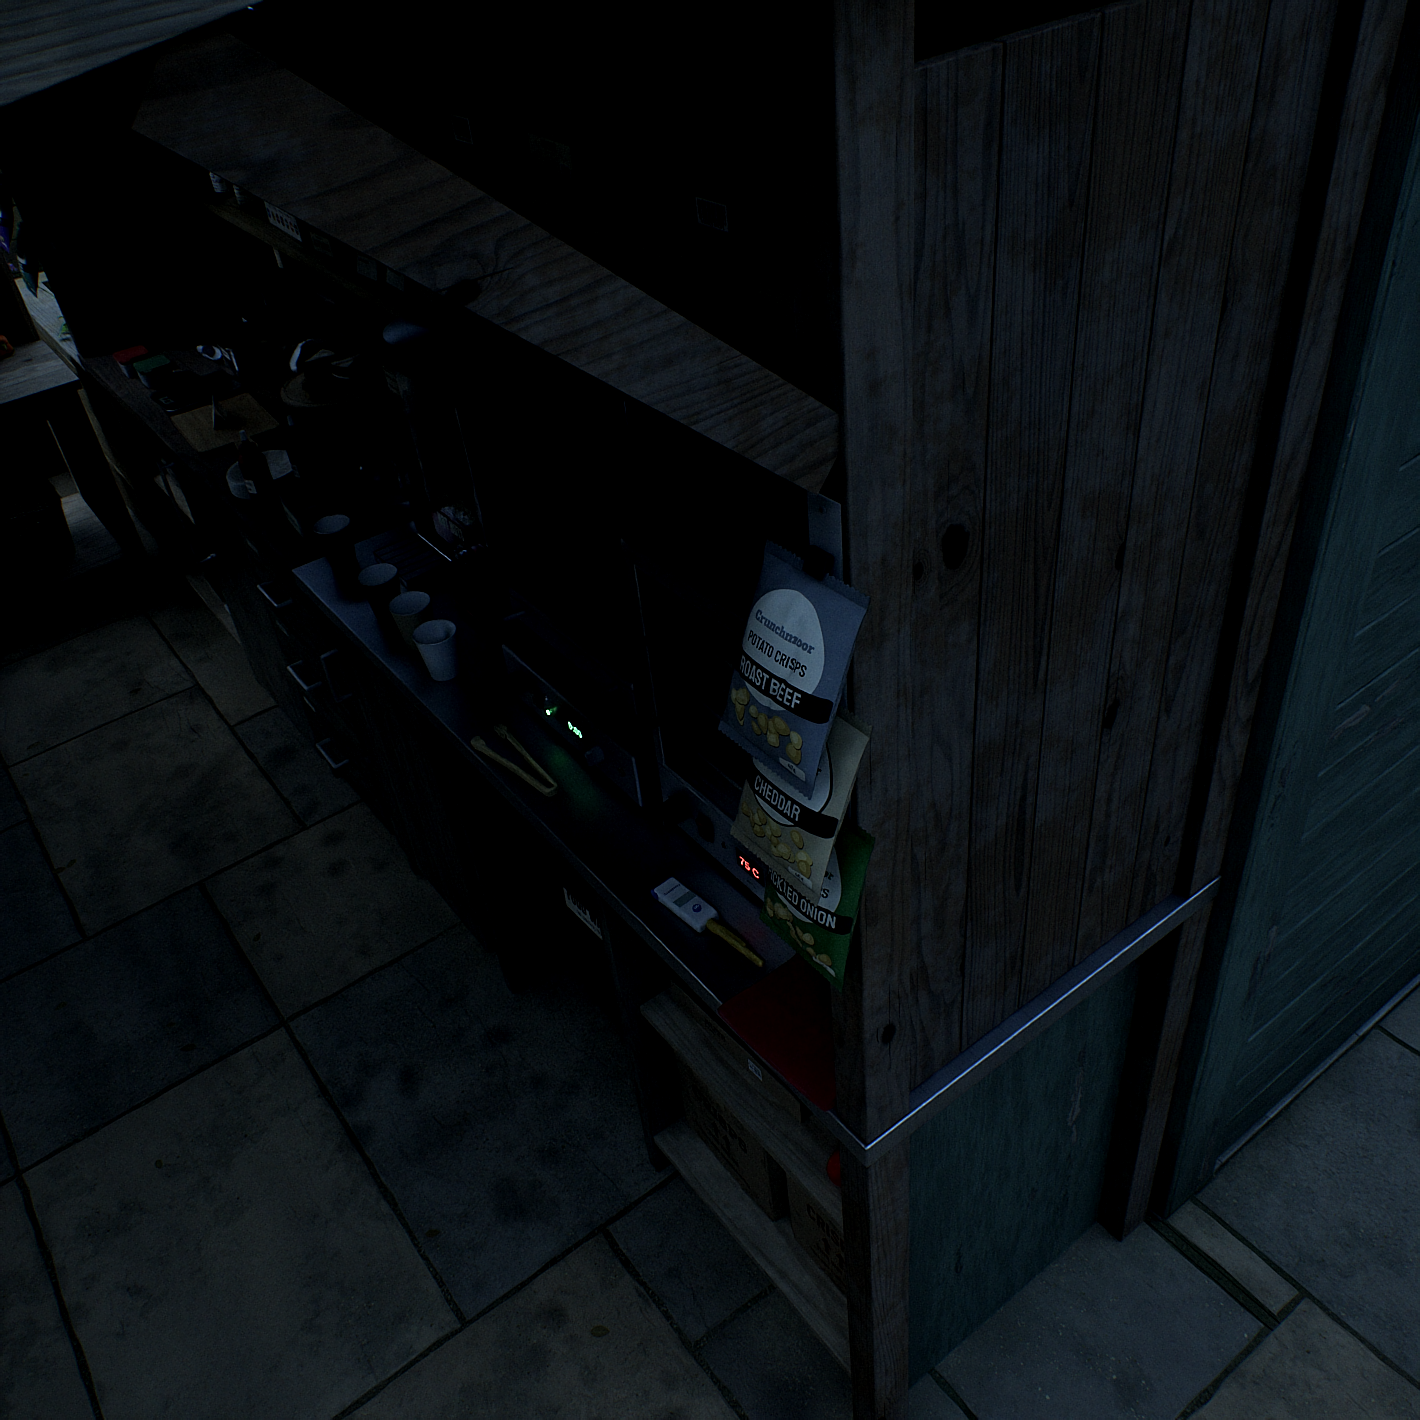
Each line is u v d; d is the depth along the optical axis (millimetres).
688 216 1801
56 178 3664
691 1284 2345
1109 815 1550
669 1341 2267
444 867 2840
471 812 2592
